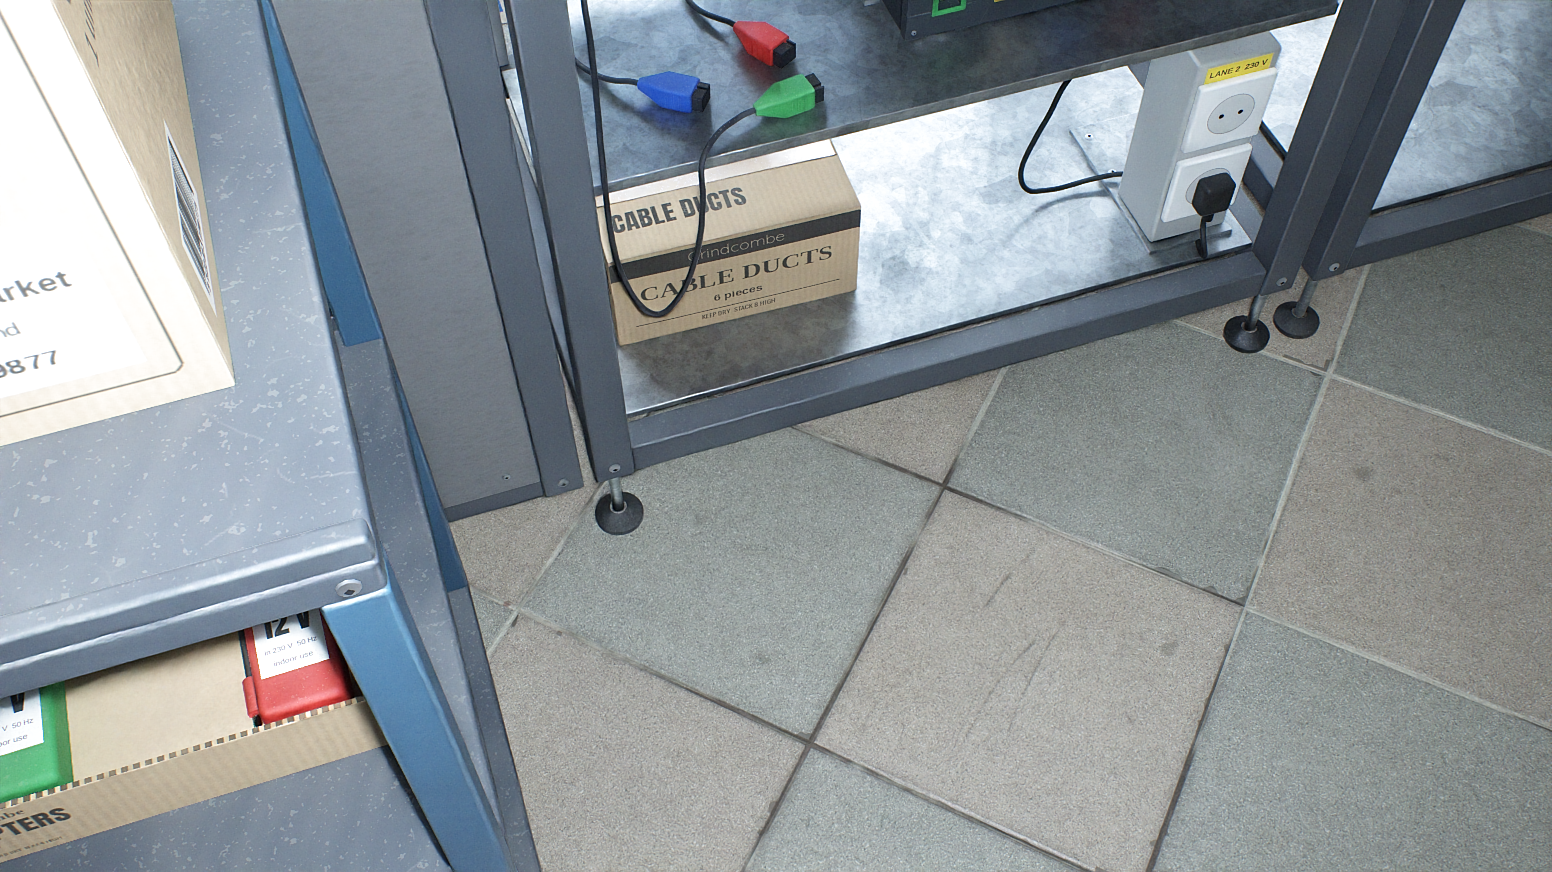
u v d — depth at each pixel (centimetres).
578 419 170.2
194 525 57.3
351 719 86.9
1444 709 148.5
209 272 62.4
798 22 138.0
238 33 73.7
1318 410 169.8
